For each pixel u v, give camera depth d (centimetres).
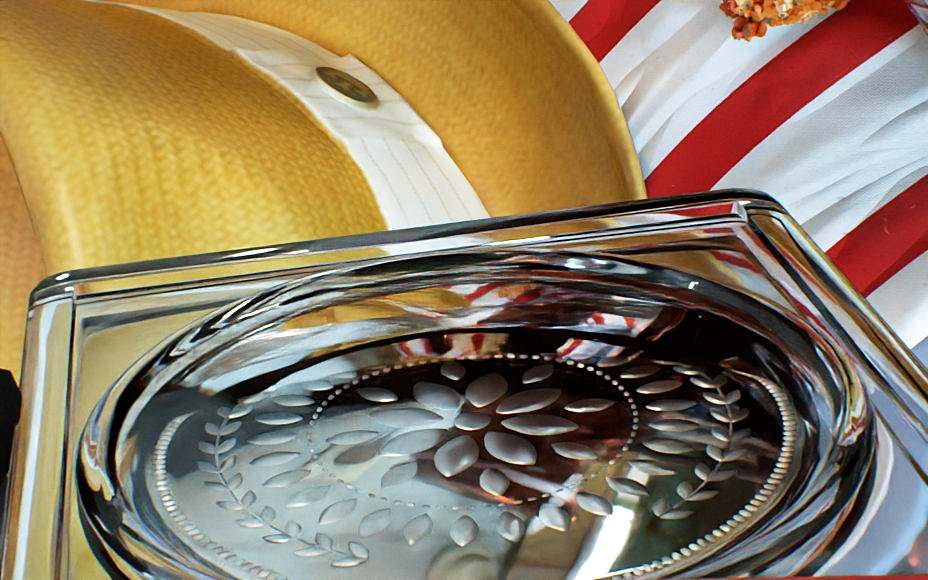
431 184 40.9
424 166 41.3
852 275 37.9
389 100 42.6
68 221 33.9
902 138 37.7
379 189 39.2
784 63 39.2
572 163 40.8
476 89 42.6
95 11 40.3
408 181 40.3
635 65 41.1
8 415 9.9
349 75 42.3
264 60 41.4
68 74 35.6
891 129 37.8
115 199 34.4
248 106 38.4
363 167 39.3
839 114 38.5
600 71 39.5
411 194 40.0
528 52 41.5
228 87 38.9
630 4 41.3
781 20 38.4
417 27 43.6
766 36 39.5
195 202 35.6
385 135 40.8
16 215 37.2
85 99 35.3
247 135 37.3
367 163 39.6
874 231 37.8
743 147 39.5
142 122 35.5
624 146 38.8
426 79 43.4
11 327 36.6
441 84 43.2
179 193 35.4
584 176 40.6
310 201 37.2
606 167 39.9
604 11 41.6
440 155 42.3
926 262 37.1
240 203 36.1
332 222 37.4
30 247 36.9
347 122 40.2
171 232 35.1
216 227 35.7
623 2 41.4
